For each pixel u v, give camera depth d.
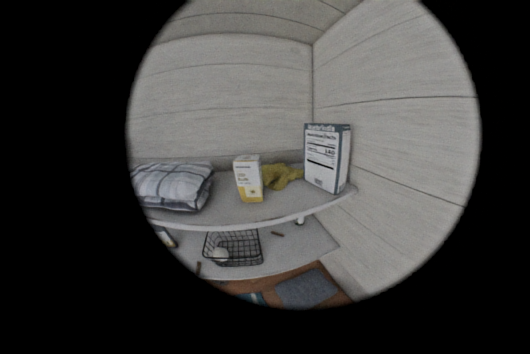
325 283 0.302
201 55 0.294
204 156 0.361
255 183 0.240
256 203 0.241
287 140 0.514
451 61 0.065
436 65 0.097
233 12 0.217
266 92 0.447
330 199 0.266
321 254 0.317
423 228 0.108
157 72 0.194
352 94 0.321
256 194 0.243
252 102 0.428
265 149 0.475
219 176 0.348
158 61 0.181
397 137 0.206
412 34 0.116
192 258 0.147
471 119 0.054
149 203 0.077
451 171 0.089
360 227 0.279
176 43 0.209
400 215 0.172
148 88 0.182
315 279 0.337
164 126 0.259
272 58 0.435
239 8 0.207
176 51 0.223
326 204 0.255
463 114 0.069
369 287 0.138
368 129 0.281
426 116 0.141
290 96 0.495
